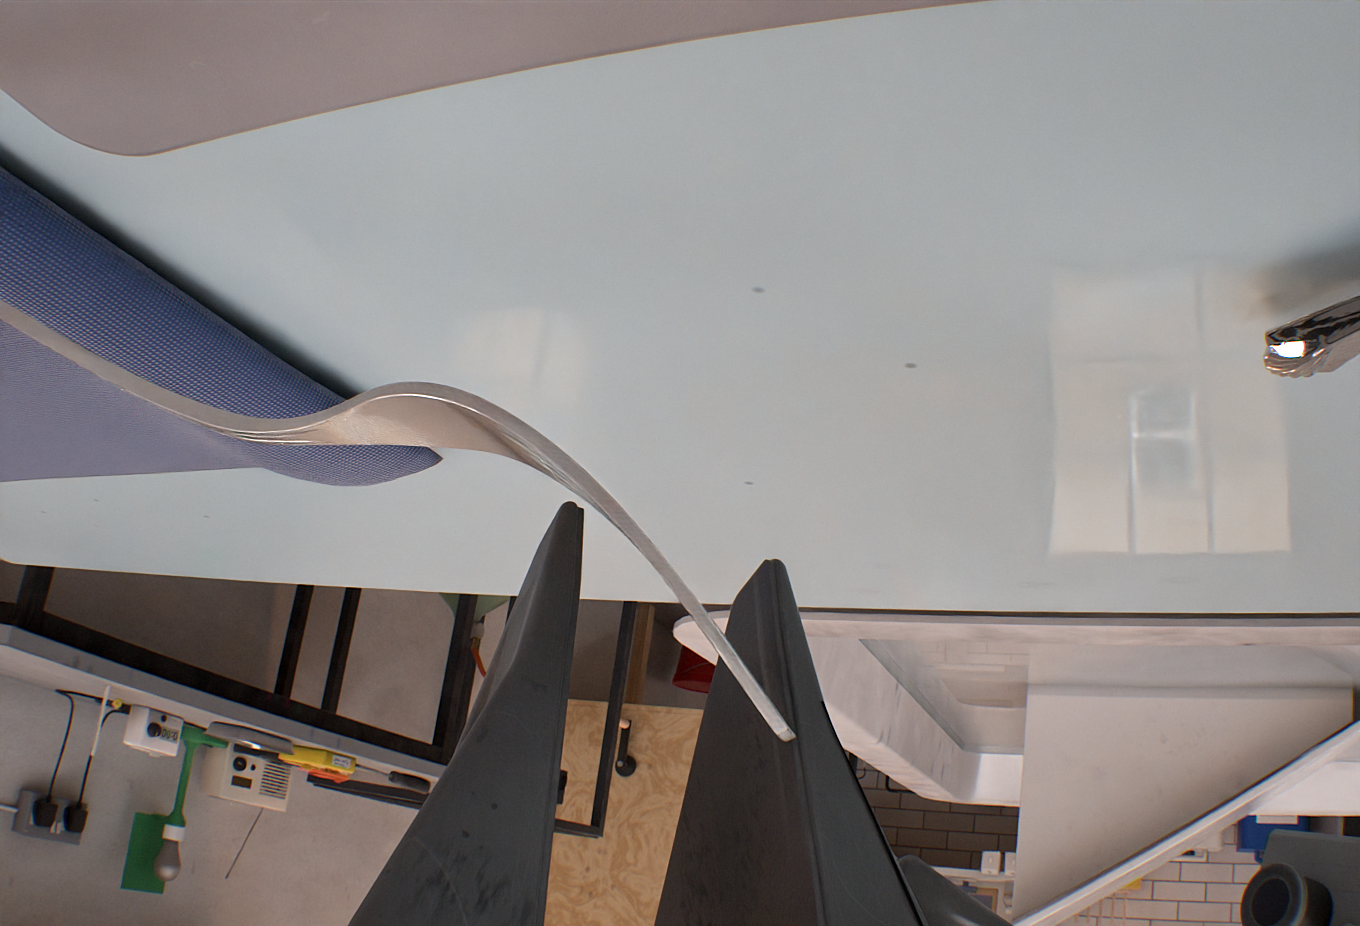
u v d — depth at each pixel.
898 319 0.284
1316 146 0.194
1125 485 0.364
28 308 0.286
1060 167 0.216
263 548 0.622
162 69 0.219
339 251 0.289
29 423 0.450
